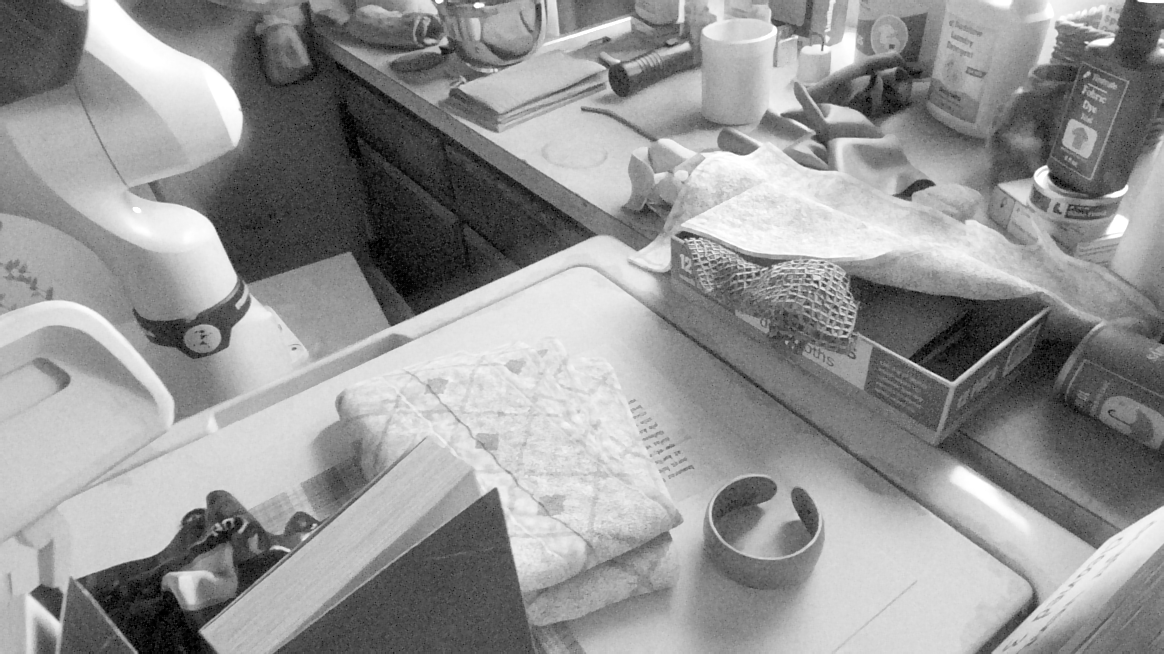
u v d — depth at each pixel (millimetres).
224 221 1621
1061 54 805
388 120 1378
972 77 855
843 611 437
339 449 577
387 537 287
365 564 278
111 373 315
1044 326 556
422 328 694
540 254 1052
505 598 347
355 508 300
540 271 751
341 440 585
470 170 1143
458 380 579
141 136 708
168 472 576
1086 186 646
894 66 960
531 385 573
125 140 703
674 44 1107
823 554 467
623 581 444
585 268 746
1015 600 434
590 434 526
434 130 1249
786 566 434
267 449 584
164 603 428
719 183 760
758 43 913
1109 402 501
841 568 459
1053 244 621
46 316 293
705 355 627
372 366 655
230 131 756
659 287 711
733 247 635
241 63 1493
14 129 667
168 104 709
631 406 585
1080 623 194
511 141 1005
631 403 587
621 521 452
